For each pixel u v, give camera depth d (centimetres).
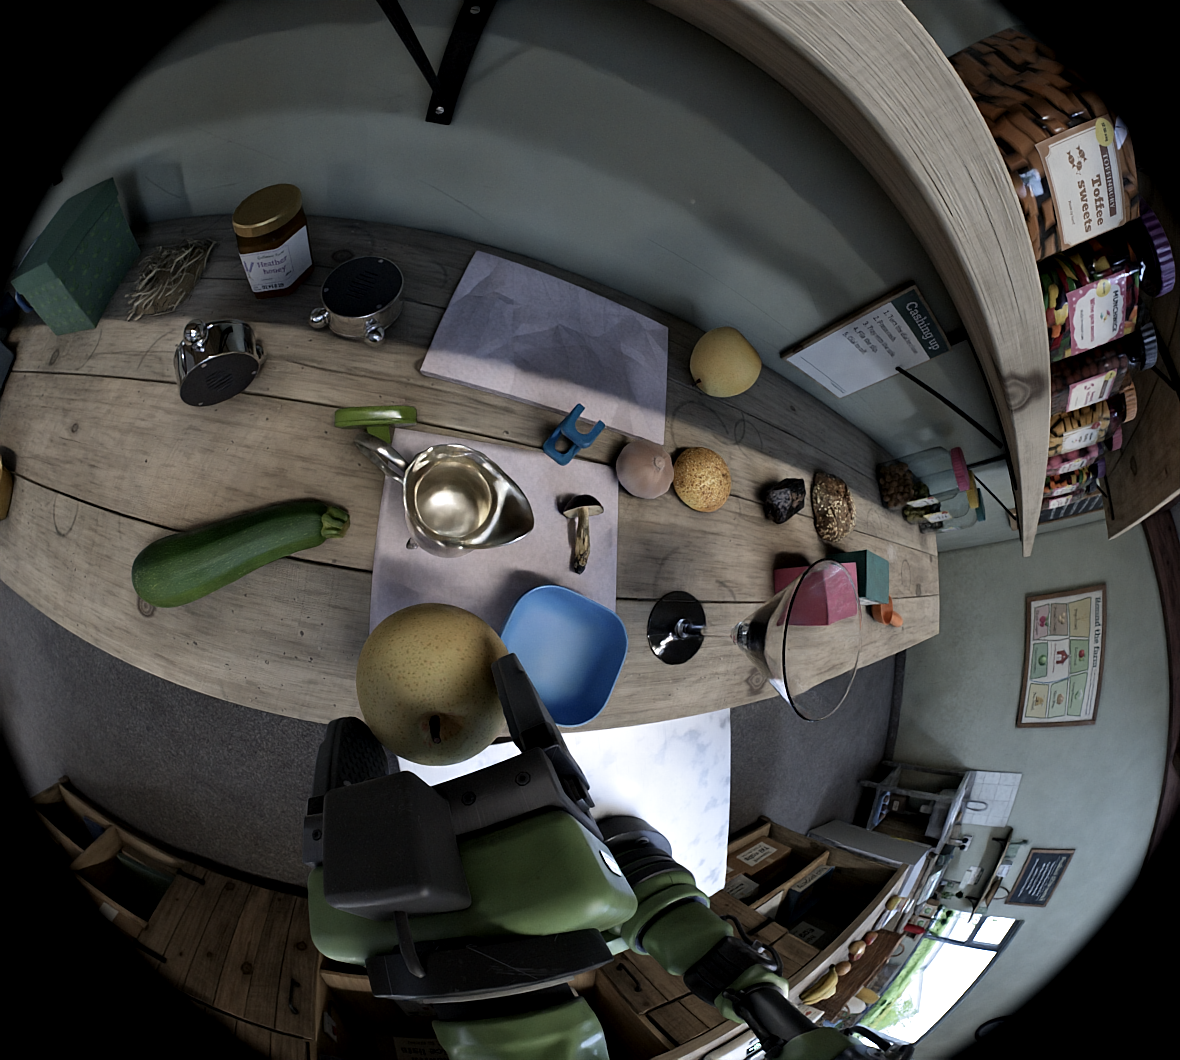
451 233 32.0
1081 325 8.3
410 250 29.5
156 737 40.9
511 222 31.4
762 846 124.3
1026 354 6.9
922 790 177.3
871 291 33.8
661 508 37.8
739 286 38.8
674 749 48.3
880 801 175.7
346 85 10.9
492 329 31.7
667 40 11.4
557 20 9.8
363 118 15.2
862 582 44.2
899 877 64.7
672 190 26.9
